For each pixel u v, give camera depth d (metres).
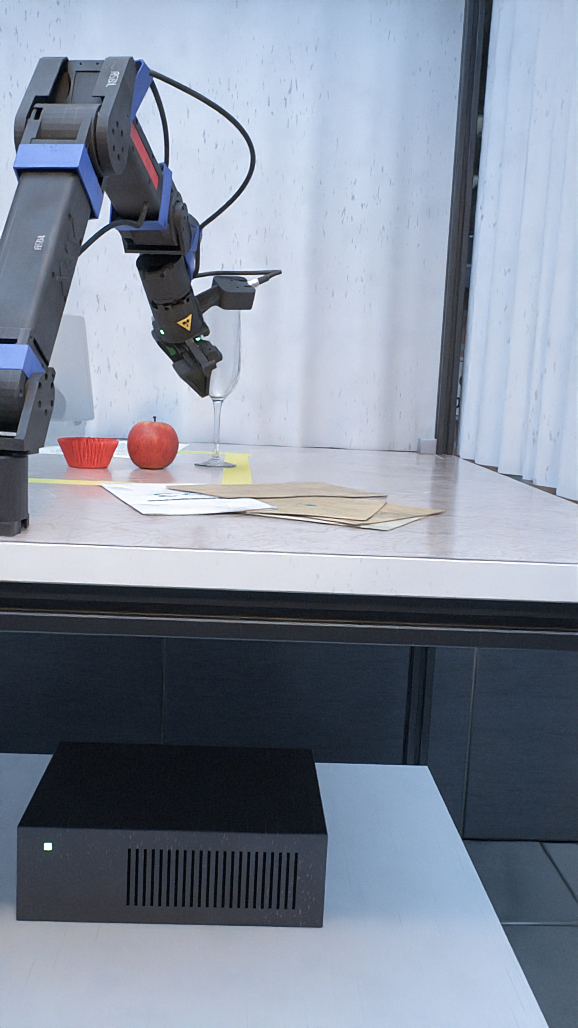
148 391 1.695
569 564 0.696
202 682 1.871
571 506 1.028
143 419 1.707
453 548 0.733
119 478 1.090
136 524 0.776
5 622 0.697
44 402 0.716
